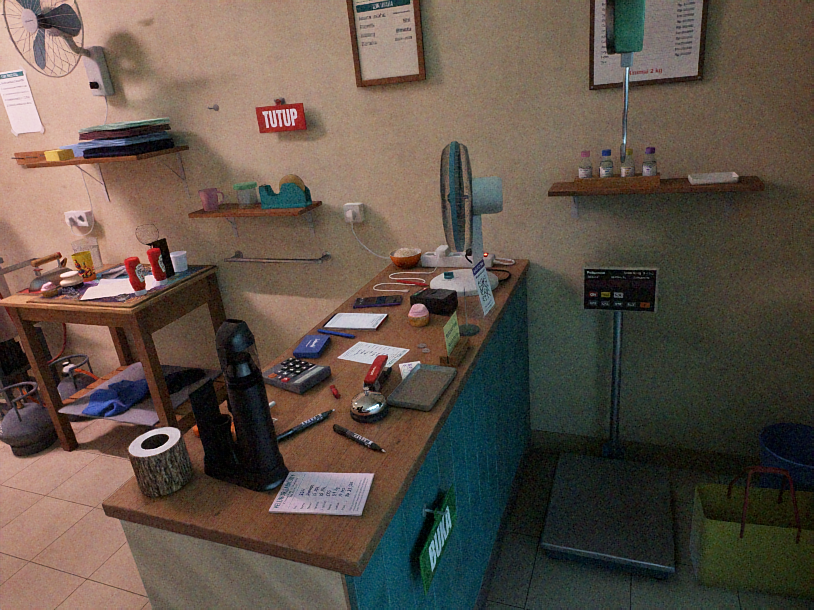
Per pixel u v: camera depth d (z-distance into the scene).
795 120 1.696
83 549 2.180
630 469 2.147
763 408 2.052
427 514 1.206
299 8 2.098
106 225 2.865
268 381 1.424
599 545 1.828
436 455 1.247
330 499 1.001
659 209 1.923
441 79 2.015
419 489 1.153
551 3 1.805
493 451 1.771
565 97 1.895
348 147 2.239
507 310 1.875
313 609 0.953
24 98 2.735
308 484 1.046
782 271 1.862
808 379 1.960
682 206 1.895
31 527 2.328
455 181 1.701
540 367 2.307
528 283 2.189
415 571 1.152
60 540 2.239
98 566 2.090
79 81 2.583
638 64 1.774
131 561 2.096
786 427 2.003
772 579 1.673
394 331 1.652
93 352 3.287
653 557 1.762
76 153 2.563
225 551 0.979
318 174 2.331
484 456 1.663
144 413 2.593
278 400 1.351
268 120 2.286
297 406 1.316
